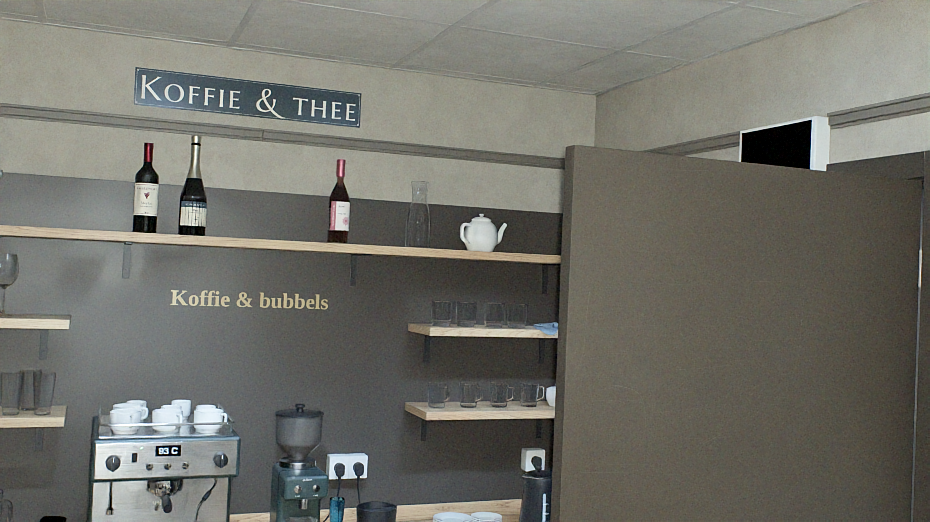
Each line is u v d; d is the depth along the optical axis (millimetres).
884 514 2236
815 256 2161
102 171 3133
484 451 3630
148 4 2783
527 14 2714
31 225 3039
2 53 3022
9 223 3015
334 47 3216
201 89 3250
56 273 3066
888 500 2241
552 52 3154
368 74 3477
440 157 3573
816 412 2161
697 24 2742
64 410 2971
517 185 3702
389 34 3010
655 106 3418
